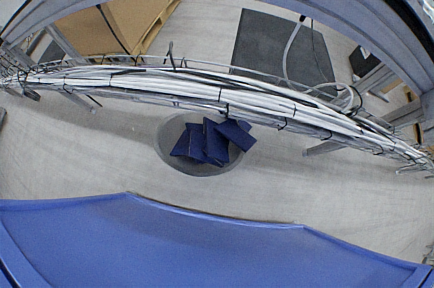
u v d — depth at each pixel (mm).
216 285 210
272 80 1050
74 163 840
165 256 282
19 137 838
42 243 115
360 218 807
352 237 767
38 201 207
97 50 880
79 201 366
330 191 867
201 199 838
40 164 804
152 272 208
